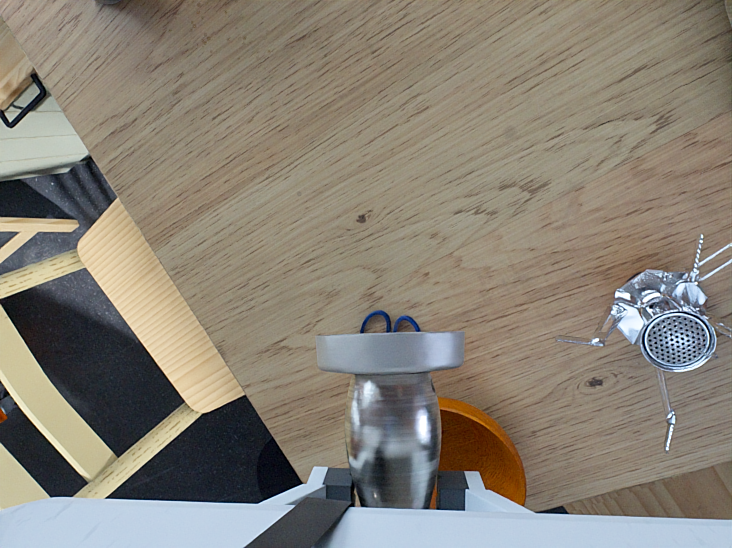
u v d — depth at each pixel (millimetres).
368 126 368
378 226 387
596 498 719
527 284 368
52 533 119
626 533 121
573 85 323
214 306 453
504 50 328
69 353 1587
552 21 316
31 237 1493
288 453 477
